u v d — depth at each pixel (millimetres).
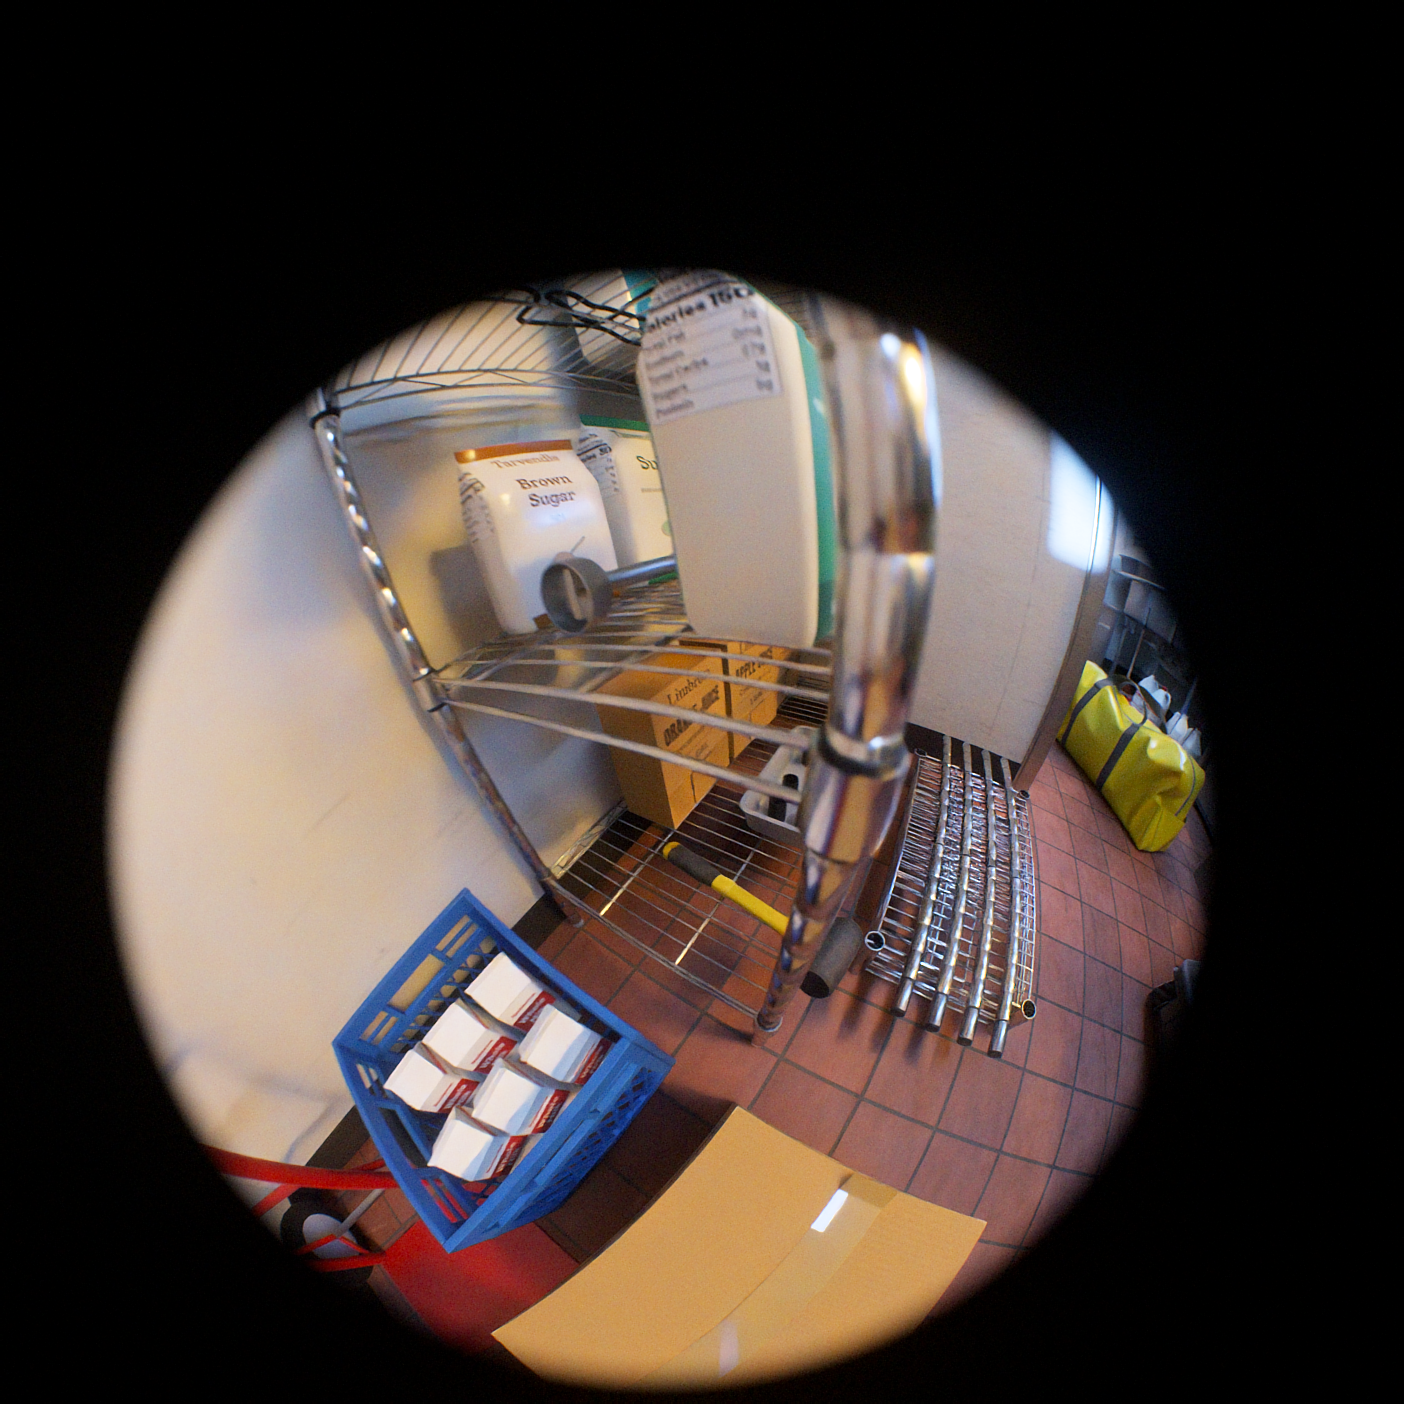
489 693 426
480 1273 226
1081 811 587
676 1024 539
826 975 347
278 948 260
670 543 378
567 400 261
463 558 311
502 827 478
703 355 61
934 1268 79
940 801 590
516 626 308
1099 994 303
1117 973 300
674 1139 407
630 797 611
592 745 623
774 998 267
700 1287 126
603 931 688
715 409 84
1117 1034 229
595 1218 323
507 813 469
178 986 125
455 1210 198
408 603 287
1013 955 352
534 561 262
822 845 115
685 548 152
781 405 70
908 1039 428
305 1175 121
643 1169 378
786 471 94
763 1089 439
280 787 238
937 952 510
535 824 580
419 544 260
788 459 89
